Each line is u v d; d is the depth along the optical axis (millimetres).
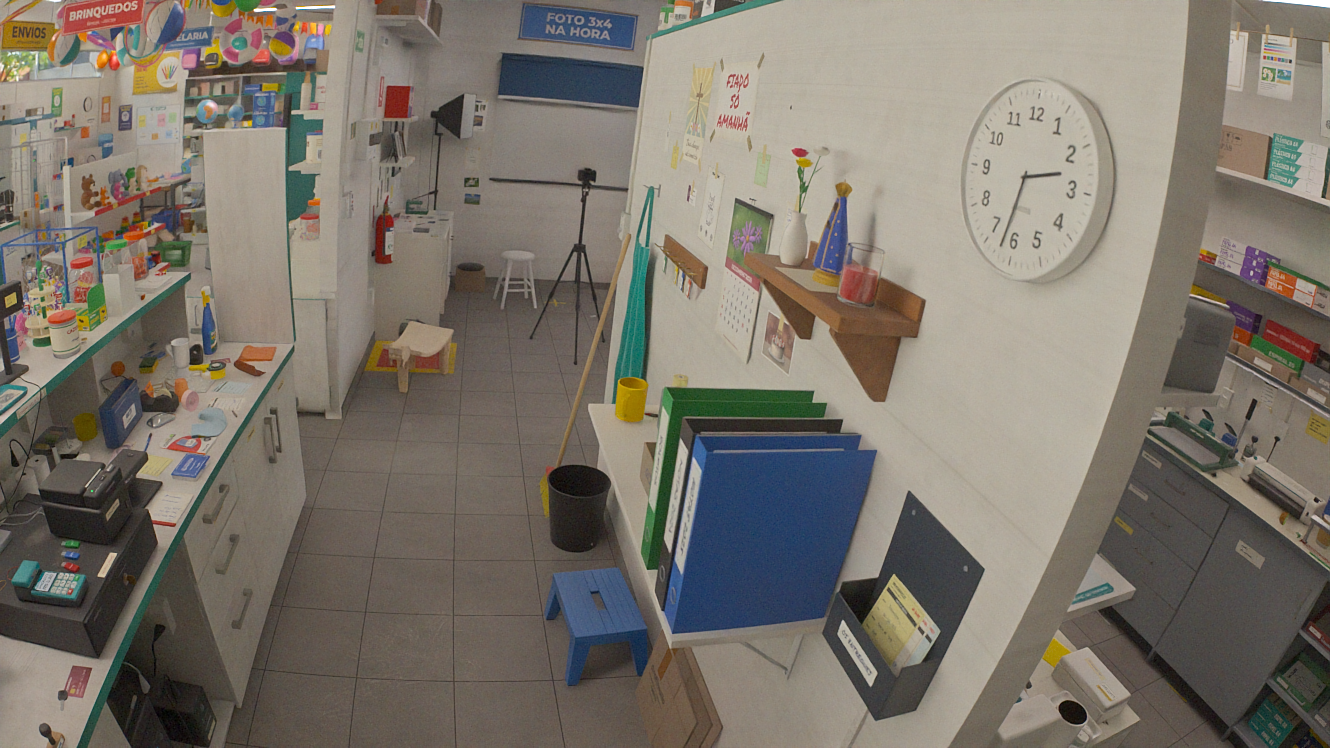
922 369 936
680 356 2091
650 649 2277
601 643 2124
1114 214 585
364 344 4374
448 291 6159
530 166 6204
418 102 5737
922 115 922
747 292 1569
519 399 4210
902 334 939
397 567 2560
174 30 3091
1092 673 1203
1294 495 1836
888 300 1009
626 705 2087
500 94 5805
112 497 1125
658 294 2361
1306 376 1985
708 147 1884
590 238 6625
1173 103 488
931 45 884
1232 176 2268
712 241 1835
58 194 3183
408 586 2467
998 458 768
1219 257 2411
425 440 3561
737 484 990
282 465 2419
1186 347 672
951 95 850
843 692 1071
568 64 5842
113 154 7933
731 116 1706
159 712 1363
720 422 1074
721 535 1020
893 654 906
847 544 1094
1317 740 1418
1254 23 1814
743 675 1500
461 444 3583
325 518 2758
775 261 1197
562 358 4951
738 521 1017
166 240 6373
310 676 1923
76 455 1499
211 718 1503
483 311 5733
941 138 881
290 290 2442
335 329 3421
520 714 1981
